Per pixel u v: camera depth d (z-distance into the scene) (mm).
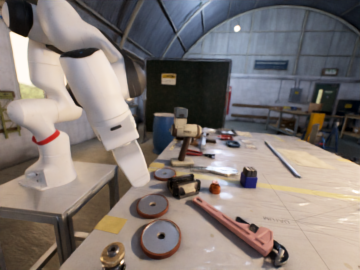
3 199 578
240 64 7450
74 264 309
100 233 380
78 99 280
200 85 3061
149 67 3171
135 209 466
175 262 324
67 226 566
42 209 542
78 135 3158
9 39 1999
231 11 6628
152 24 4093
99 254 331
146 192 550
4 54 1923
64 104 660
